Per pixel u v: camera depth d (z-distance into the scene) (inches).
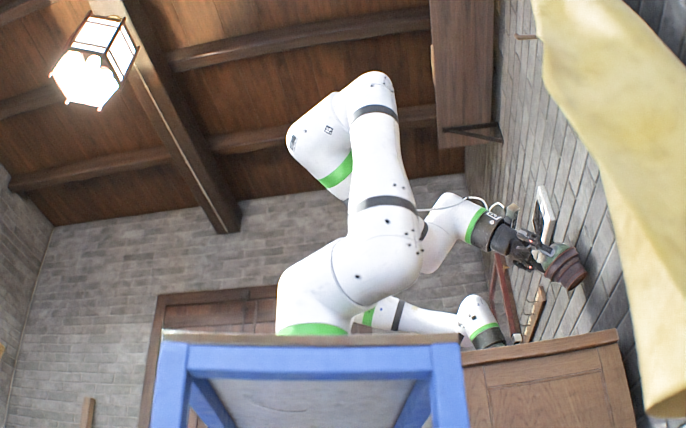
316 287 34.52
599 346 38.47
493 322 62.31
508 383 38.28
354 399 33.88
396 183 35.35
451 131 87.63
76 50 73.73
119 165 131.01
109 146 131.67
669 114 20.55
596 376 37.10
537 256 70.03
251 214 147.56
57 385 122.17
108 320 132.99
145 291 137.04
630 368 38.01
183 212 152.66
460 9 69.25
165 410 23.60
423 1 101.55
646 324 21.47
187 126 114.17
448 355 26.11
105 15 87.70
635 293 22.98
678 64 22.02
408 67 115.33
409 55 112.55
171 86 106.95
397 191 34.82
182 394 24.23
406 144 134.86
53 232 158.04
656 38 23.80
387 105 40.87
